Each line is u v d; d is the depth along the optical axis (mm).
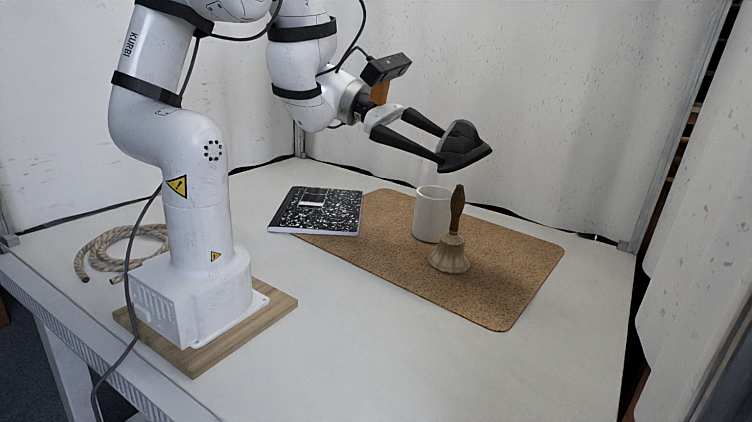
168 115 477
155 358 520
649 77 809
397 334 594
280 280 697
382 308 647
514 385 522
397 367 536
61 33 757
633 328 1931
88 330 561
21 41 716
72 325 567
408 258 789
